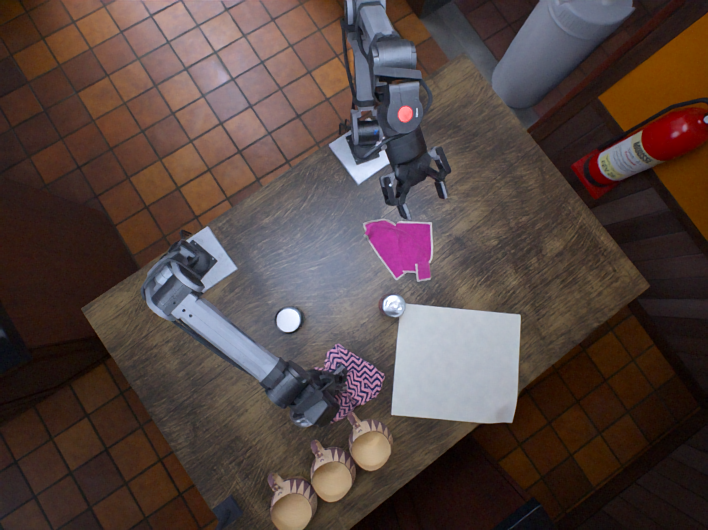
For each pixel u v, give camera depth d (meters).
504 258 1.059
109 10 2.032
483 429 1.835
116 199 1.907
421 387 1.006
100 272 1.527
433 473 1.422
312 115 2.002
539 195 1.086
